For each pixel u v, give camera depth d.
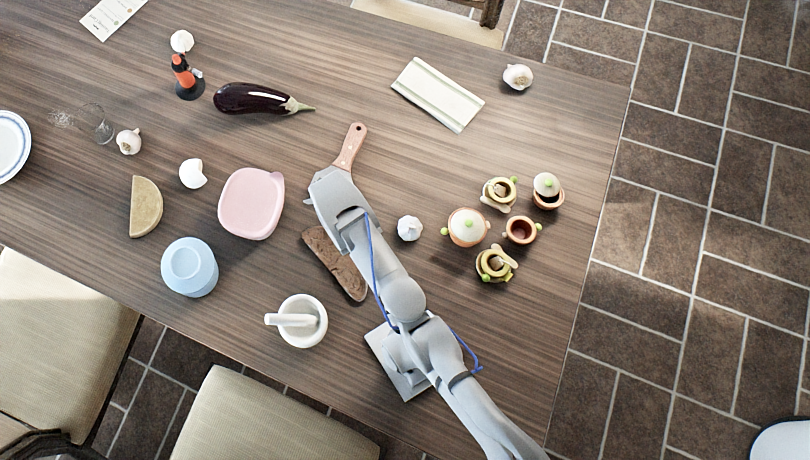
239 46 1.900
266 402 1.751
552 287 1.497
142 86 1.897
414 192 1.639
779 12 2.450
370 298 1.551
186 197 1.733
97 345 1.885
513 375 1.436
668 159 2.295
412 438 1.417
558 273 1.507
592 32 2.539
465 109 1.697
